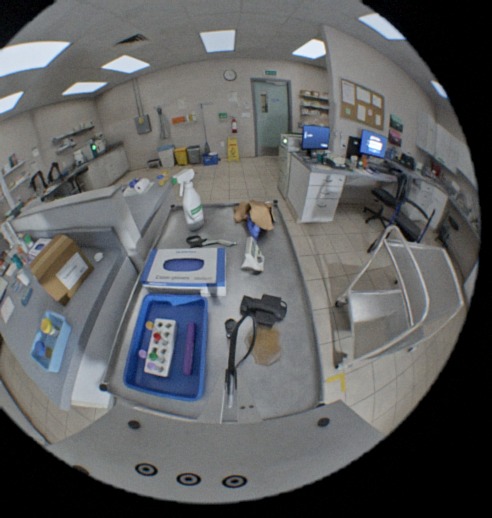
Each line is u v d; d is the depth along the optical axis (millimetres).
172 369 297
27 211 616
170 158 4144
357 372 561
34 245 587
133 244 592
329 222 1865
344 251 1468
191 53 2177
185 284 424
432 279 269
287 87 2925
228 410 211
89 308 394
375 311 704
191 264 484
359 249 1433
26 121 1420
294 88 2856
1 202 1282
